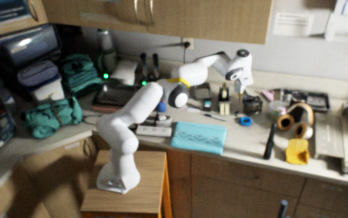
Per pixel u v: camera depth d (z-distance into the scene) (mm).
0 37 1940
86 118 2050
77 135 1949
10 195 1867
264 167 1729
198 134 1862
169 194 2144
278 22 1867
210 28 1649
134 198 1661
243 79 1824
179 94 1515
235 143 1824
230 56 2099
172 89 1534
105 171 1690
